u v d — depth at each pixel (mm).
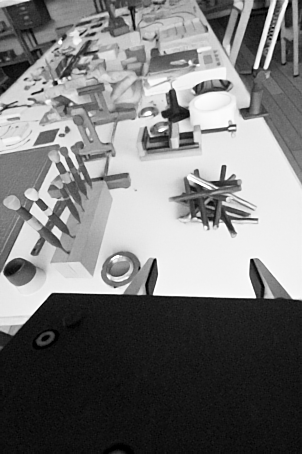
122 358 69
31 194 264
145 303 90
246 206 362
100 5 4064
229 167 445
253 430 50
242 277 305
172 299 91
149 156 495
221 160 463
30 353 73
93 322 83
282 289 121
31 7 3762
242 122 535
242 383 59
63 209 450
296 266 301
